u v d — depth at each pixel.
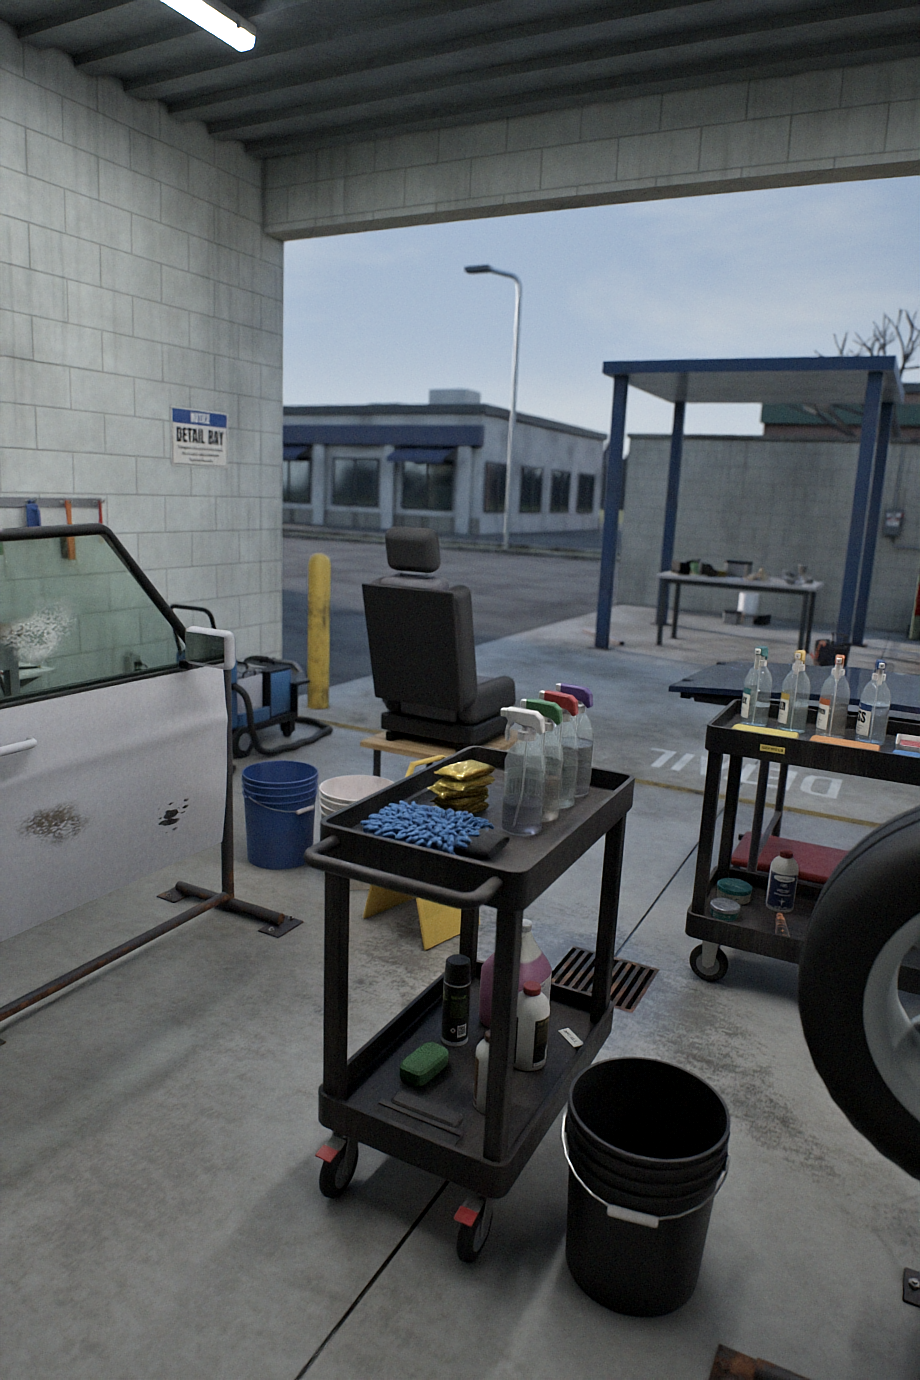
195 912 3.028
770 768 5.233
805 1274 1.753
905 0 3.278
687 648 9.458
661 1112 1.845
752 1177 2.014
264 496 5.693
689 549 12.654
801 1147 2.115
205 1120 2.126
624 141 4.291
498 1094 1.680
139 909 3.171
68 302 4.243
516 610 11.978
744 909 2.951
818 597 11.952
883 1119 1.432
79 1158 1.980
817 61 3.739
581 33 3.622
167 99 4.531
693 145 4.148
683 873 3.692
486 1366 1.539
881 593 11.579
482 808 1.998
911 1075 1.432
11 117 3.847
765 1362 1.510
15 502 4.142
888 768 2.451
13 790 2.261
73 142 4.135
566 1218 1.878
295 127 4.724
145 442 4.782
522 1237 1.824
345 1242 1.792
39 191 4.021
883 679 2.684
